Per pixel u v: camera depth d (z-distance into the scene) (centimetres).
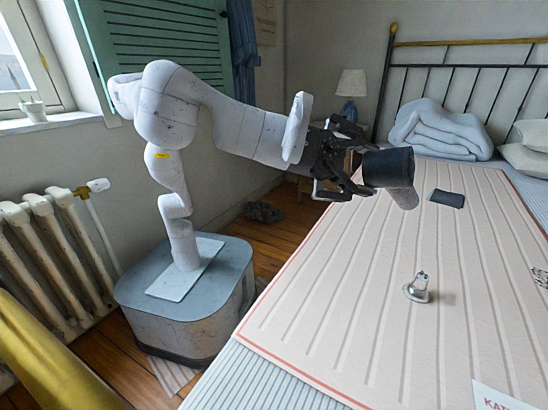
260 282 132.8
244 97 149.1
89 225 99.6
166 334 87.8
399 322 52.6
